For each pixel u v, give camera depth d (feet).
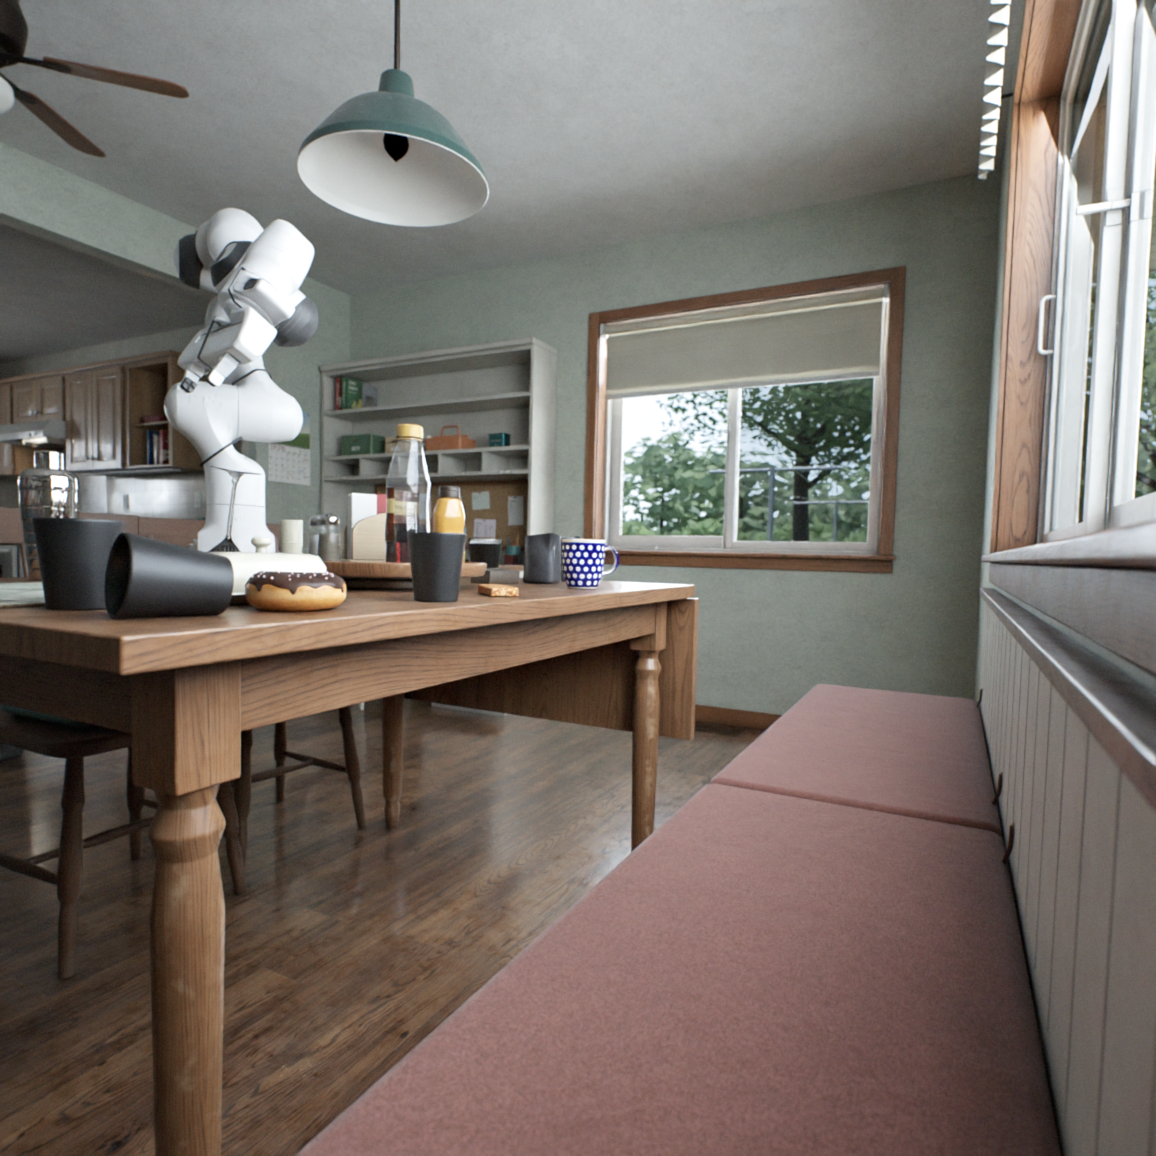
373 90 8.303
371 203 5.341
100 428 17.606
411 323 14.366
